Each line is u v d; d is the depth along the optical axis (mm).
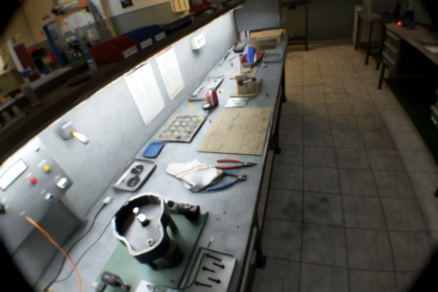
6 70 5268
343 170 1849
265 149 918
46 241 629
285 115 2728
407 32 1986
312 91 3114
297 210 1629
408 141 1952
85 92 614
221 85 1585
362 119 2373
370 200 1557
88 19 6318
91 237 704
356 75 3301
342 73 3442
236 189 772
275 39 2161
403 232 1296
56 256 655
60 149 689
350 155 1973
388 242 1275
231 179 815
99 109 842
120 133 955
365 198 1581
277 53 1964
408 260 1141
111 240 684
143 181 881
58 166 598
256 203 712
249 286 1076
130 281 554
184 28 1164
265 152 904
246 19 2619
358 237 1357
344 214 1517
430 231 1231
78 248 673
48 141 648
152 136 1176
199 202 755
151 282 545
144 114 1100
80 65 752
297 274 1261
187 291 519
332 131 2304
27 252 559
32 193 521
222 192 772
